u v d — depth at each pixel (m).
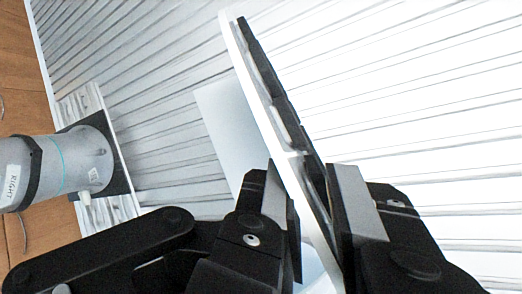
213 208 0.345
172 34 0.404
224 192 0.336
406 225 0.052
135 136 0.450
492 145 0.195
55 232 0.990
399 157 0.228
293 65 0.292
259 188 0.075
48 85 0.677
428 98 0.218
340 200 0.059
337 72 0.261
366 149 0.243
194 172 0.367
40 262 0.064
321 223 0.067
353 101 0.258
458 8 0.215
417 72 0.223
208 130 0.350
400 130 0.228
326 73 0.267
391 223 0.053
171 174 0.394
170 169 0.396
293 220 0.057
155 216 0.070
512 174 0.190
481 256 0.196
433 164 0.214
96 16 0.542
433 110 0.222
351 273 0.052
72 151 0.402
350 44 0.262
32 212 0.961
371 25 0.244
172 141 0.396
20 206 0.328
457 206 0.211
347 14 0.257
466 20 0.206
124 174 0.424
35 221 0.952
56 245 0.967
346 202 0.058
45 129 1.209
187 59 0.383
